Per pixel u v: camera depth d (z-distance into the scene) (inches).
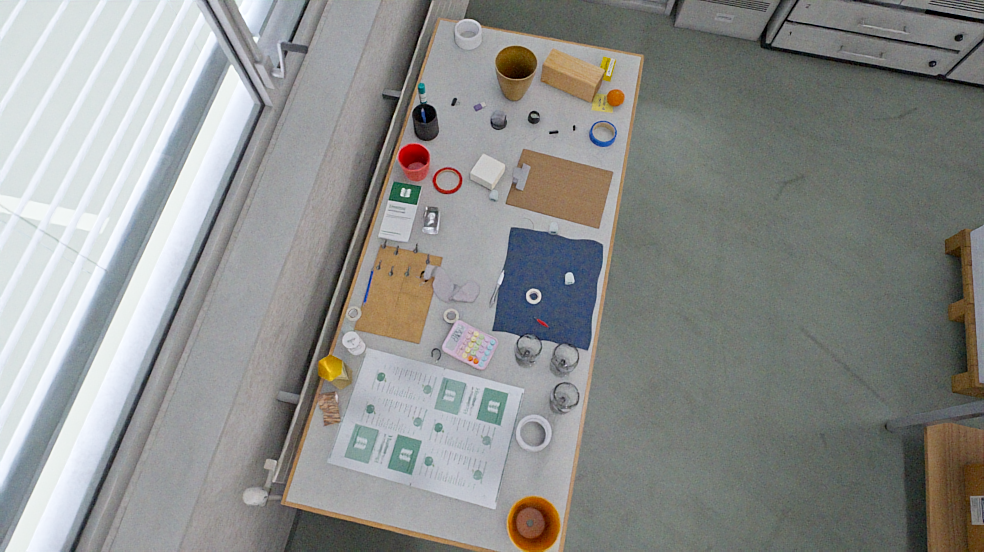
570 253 76.69
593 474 95.64
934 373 102.16
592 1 129.23
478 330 72.39
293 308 73.37
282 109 74.03
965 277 103.56
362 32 77.71
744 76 123.34
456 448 67.90
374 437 68.19
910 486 95.68
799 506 94.40
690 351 102.90
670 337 103.72
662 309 105.48
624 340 103.42
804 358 102.75
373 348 72.08
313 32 78.14
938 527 86.23
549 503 61.54
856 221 112.06
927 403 100.35
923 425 90.92
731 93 121.82
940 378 101.87
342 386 69.53
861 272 108.47
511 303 74.17
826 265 108.86
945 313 105.96
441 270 75.18
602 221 78.43
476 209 78.78
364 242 82.82
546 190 79.78
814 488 95.37
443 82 85.79
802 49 121.43
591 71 82.48
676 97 121.28
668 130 118.50
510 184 80.16
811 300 106.46
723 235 110.67
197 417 60.40
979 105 121.64
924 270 108.78
